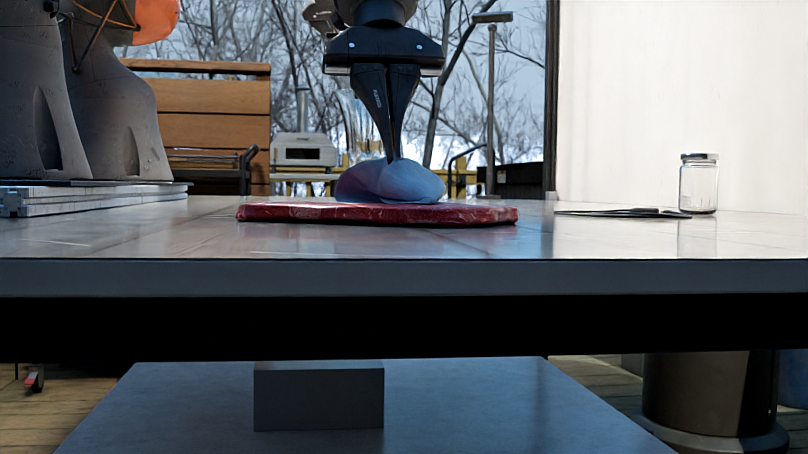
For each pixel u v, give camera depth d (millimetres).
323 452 1401
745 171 1294
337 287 351
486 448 1436
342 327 362
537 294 366
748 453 1939
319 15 1357
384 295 355
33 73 819
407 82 757
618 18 1837
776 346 397
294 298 358
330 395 1529
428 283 357
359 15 783
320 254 368
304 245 421
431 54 772
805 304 398
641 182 1695
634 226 700
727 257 384
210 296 344
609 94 1888
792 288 385
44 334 342
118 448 1394
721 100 1377
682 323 388
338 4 804
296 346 360
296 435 1494
